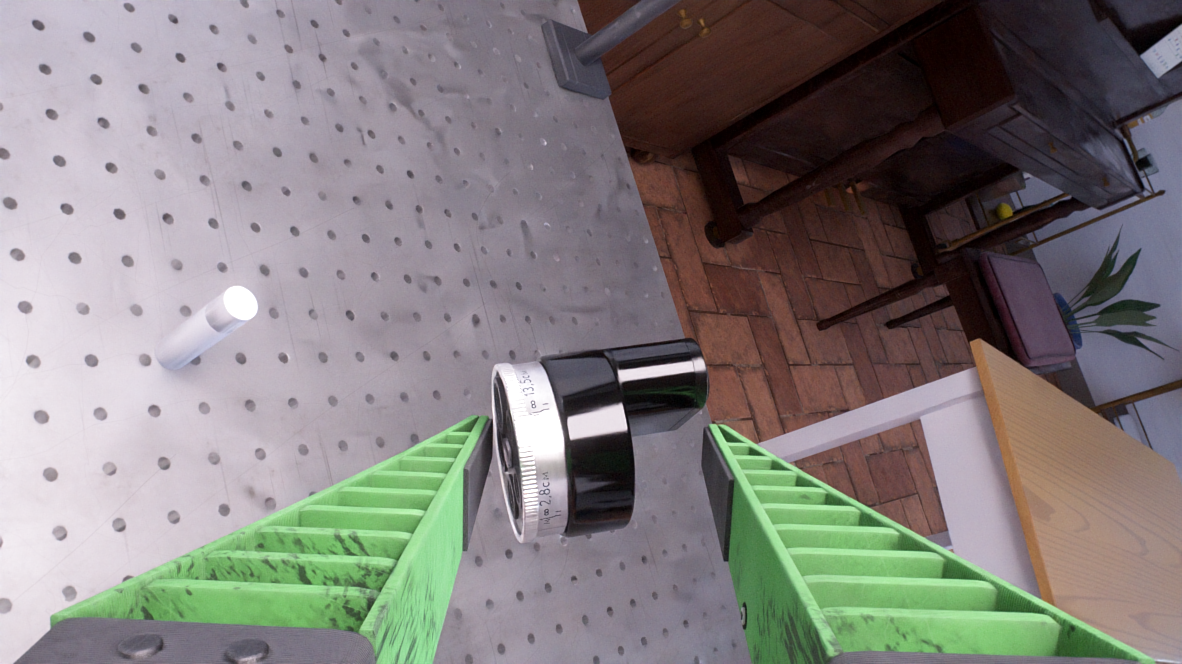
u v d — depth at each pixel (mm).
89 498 417
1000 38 2204
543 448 198
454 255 647
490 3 789
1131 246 4458
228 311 425
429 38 712
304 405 516
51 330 431
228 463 472
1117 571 1558
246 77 569
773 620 139
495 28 781
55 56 481
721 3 1778
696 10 1778
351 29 653
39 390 418
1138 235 4440
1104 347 4519
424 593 142
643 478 709
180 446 457
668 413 218
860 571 141
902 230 3731
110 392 441
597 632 616
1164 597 1720
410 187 639
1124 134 3358
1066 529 1438
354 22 657
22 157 450
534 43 816
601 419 200
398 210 623
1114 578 1532
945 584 130
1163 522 1921
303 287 544
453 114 700
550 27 824
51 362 426
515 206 715
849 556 141
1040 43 2452
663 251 2356
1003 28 2265
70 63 486
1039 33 2392
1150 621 1598
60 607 393
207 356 484
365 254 588
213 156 531
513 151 738
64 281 444
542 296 700
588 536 647
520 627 571
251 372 500
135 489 433
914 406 1528
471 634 542
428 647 148
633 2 1687
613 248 791
